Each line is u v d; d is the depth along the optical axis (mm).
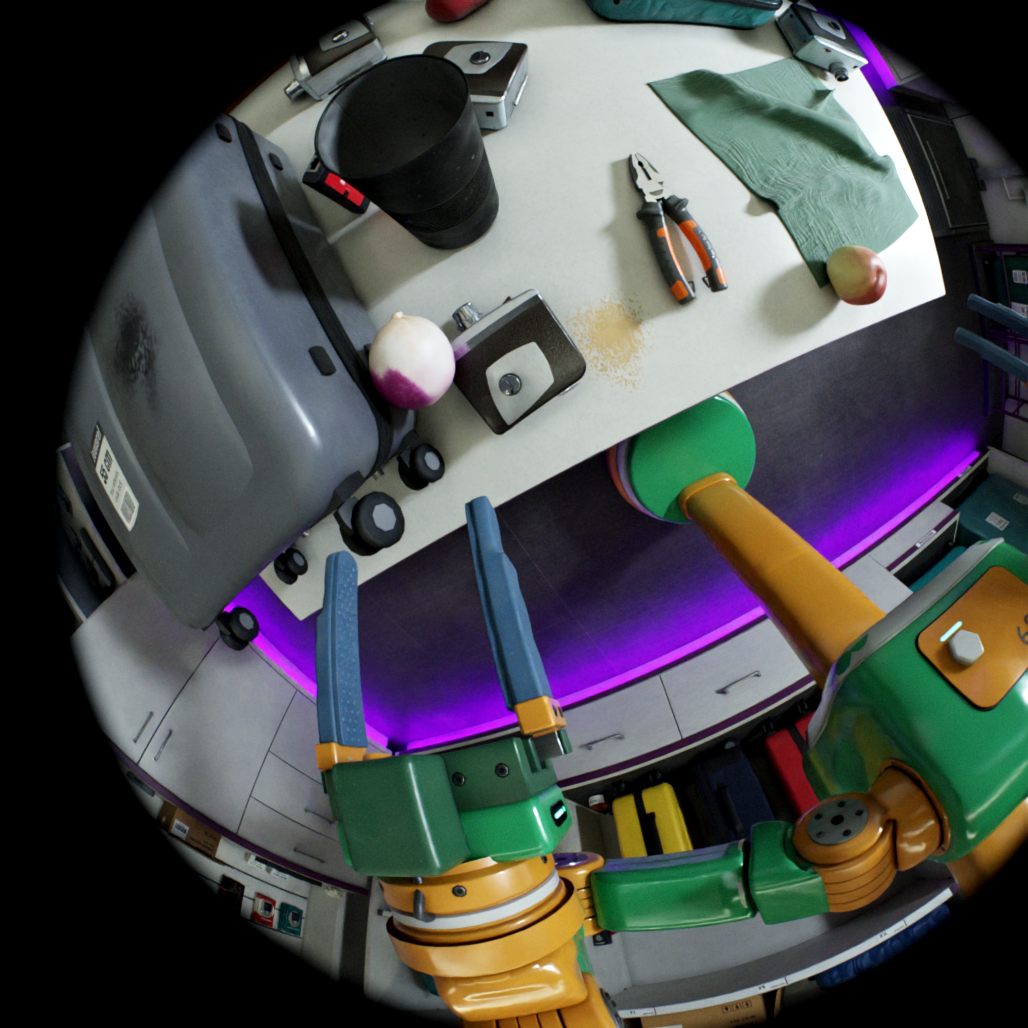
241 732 727
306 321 187
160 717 435
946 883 248
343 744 98
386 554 435
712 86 218
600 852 1010
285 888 551
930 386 1065
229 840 412
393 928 51
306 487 176
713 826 751
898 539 1162
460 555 1079
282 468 166
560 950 53
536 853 70
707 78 211
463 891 56
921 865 405
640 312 357
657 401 404
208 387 130
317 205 234
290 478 170
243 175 112
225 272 111
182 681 591
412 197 161
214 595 192
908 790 122
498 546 150
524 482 423
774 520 654
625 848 786
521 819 76
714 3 120
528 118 237
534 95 222
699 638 1403
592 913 154
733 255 337
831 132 236
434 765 80
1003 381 996
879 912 353
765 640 1167
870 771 190
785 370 971
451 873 60
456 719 1449
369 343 270
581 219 304
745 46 185
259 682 929
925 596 216
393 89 106
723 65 207
